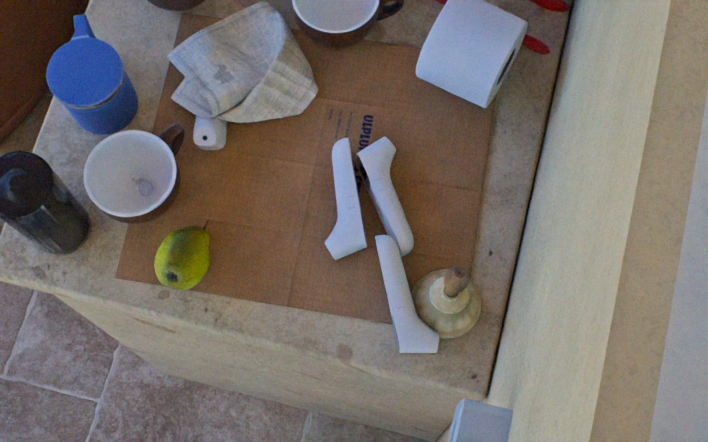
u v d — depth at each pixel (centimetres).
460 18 113.2
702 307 53.8
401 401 146.5
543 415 69.0
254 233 117.3
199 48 123.0
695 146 56.6
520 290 105.6
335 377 139.2
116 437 198.8
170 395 201.3
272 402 200.7
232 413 200.1
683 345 53.2
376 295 115.0
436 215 117.8
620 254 55.6
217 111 117.3
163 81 123.6
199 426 199.4
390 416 170.8
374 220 117.7
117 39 125.4
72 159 120.6
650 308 53.8
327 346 113.6
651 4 66.1
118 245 117.3
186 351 154.7
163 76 123.8
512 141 120.9
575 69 105.0
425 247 116.7
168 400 201.0
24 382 202.4
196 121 119.0
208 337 132.7
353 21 124.7
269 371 152.3
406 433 193.7
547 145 115.5
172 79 123.4
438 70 114.9
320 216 117.9
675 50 58.4
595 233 66.0
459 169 119.6
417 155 120.1
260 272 115.9
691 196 55.7
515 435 81.1
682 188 55.8
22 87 206.8
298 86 120.8
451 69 113.9
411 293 114.8
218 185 119.1
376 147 116.8
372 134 121.0
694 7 59.2
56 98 123.0
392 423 181.7
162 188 117.9
